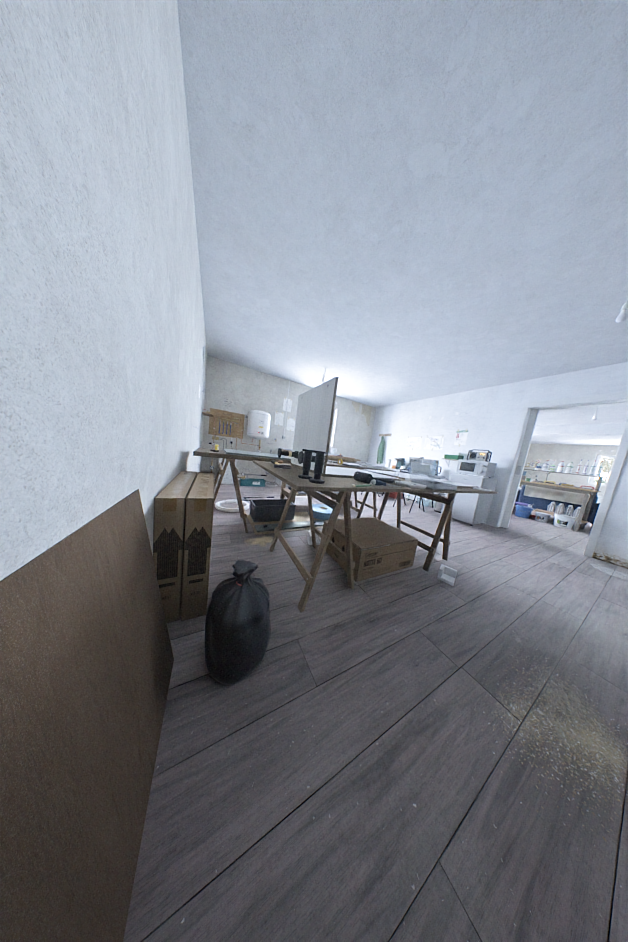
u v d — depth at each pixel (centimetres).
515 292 166.3
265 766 54.2
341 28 72.2
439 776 56.5
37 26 22.6
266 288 197.1
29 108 22.3
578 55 71.5
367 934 36.6
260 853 42.6
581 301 166.6
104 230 37.3
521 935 38.2
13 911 19.8
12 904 19.8
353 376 386.7
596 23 66.2
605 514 242.4
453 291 173.0
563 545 282.5
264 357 354.4
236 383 407.9
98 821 31.6
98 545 39.6
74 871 26.7
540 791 56.1
